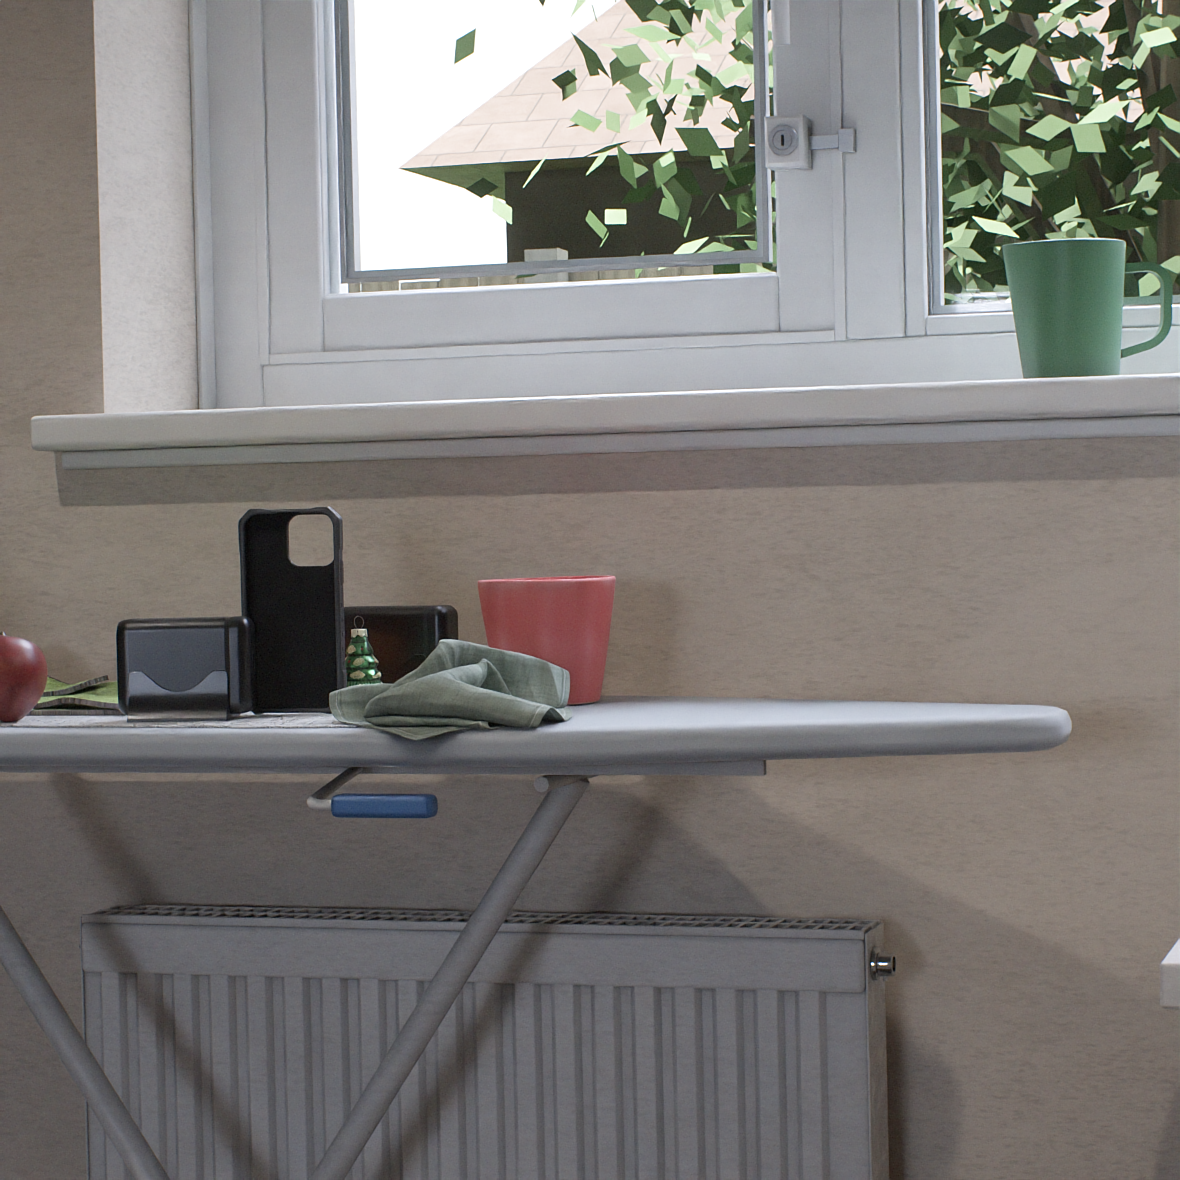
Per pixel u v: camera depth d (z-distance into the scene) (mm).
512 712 1957
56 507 2522
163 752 2024
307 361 2681
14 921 2547
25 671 2113
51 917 2536
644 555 2362
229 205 2703
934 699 2294
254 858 2475
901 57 2515
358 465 2435
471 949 2168
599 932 2283
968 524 2282
